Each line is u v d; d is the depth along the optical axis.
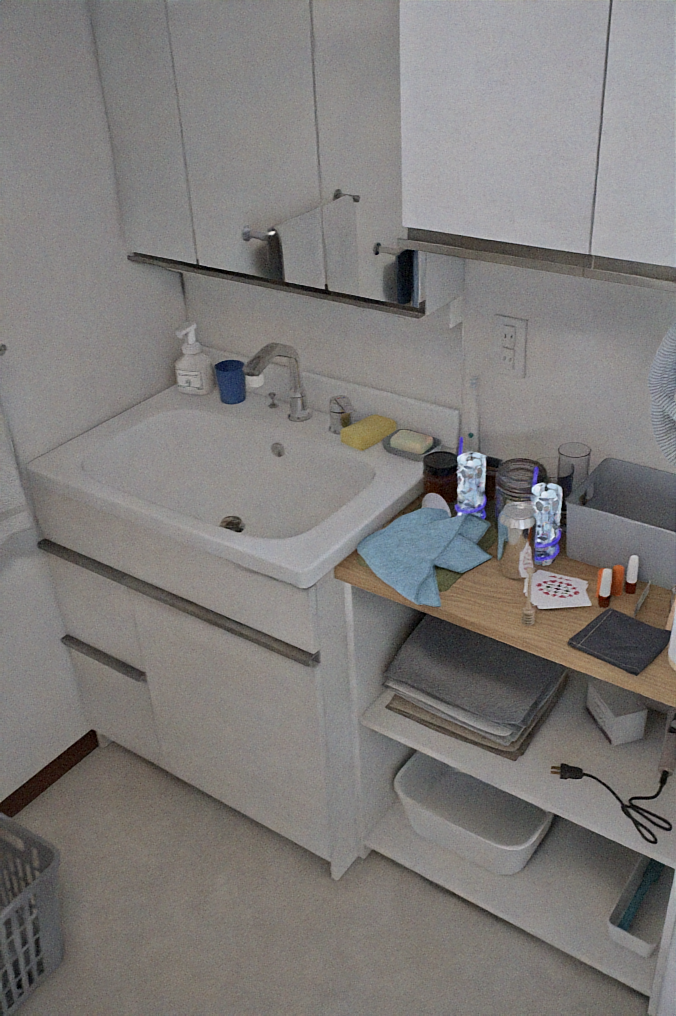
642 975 1.893
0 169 1.887
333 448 2.117
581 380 1.866
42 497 2.138
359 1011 1.927
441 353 2.019
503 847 2.007
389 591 1.743
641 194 1.403
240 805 2.243
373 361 2.131
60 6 1.897
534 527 1.698
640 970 1.902
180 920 2.117
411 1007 1.929
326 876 2.195
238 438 2.273
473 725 1.888
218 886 2.186
